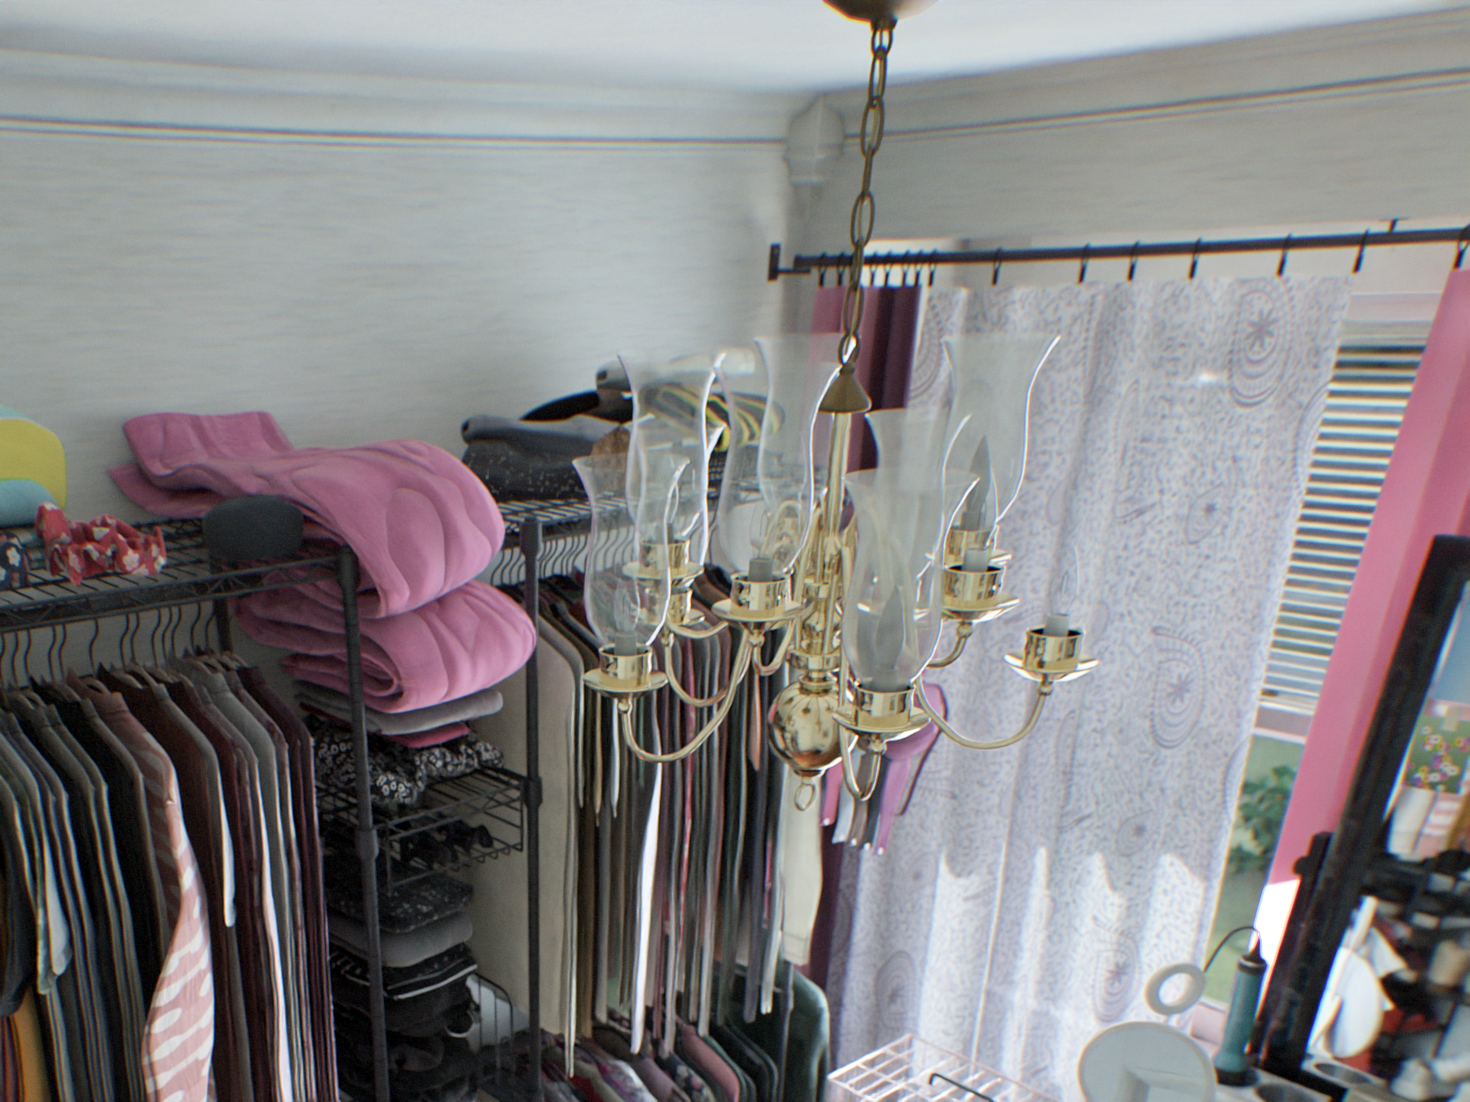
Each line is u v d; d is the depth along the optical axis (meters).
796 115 2.623
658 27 1.583
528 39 1.655
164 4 1.380
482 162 2.292
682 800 2.378
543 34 1.614
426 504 1.857
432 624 1.930
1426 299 2.338
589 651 2.174
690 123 2.499
